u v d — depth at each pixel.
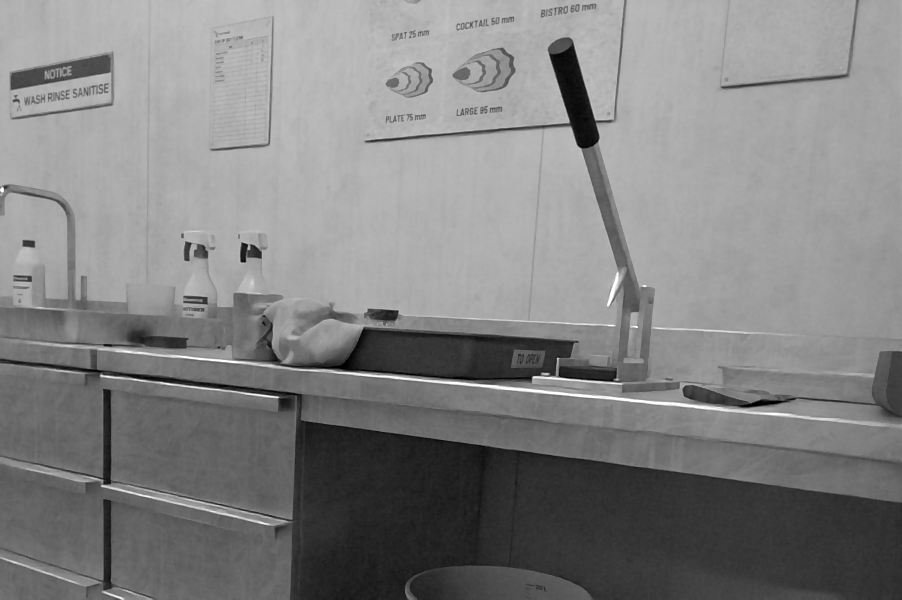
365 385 1.174
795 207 1.453
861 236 1.404
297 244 2.047
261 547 1.356
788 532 1.515
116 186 2.375
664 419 0.956
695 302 1.560
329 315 1.292
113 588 1.566
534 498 1.778
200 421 1.401
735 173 1.499
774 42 1.438
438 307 1.854
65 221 2.513
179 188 2.242
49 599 1.688
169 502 1.419
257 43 2.042
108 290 2.440
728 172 1.505
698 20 1.505
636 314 1.621
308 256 2.033
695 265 1.553
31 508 1.688
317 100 1.971
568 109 0.986
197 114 2.180
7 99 2.604
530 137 1.698
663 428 0.957
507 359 1.232
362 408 1.229
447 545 1.743
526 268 1.733
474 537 1.840
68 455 1.604
